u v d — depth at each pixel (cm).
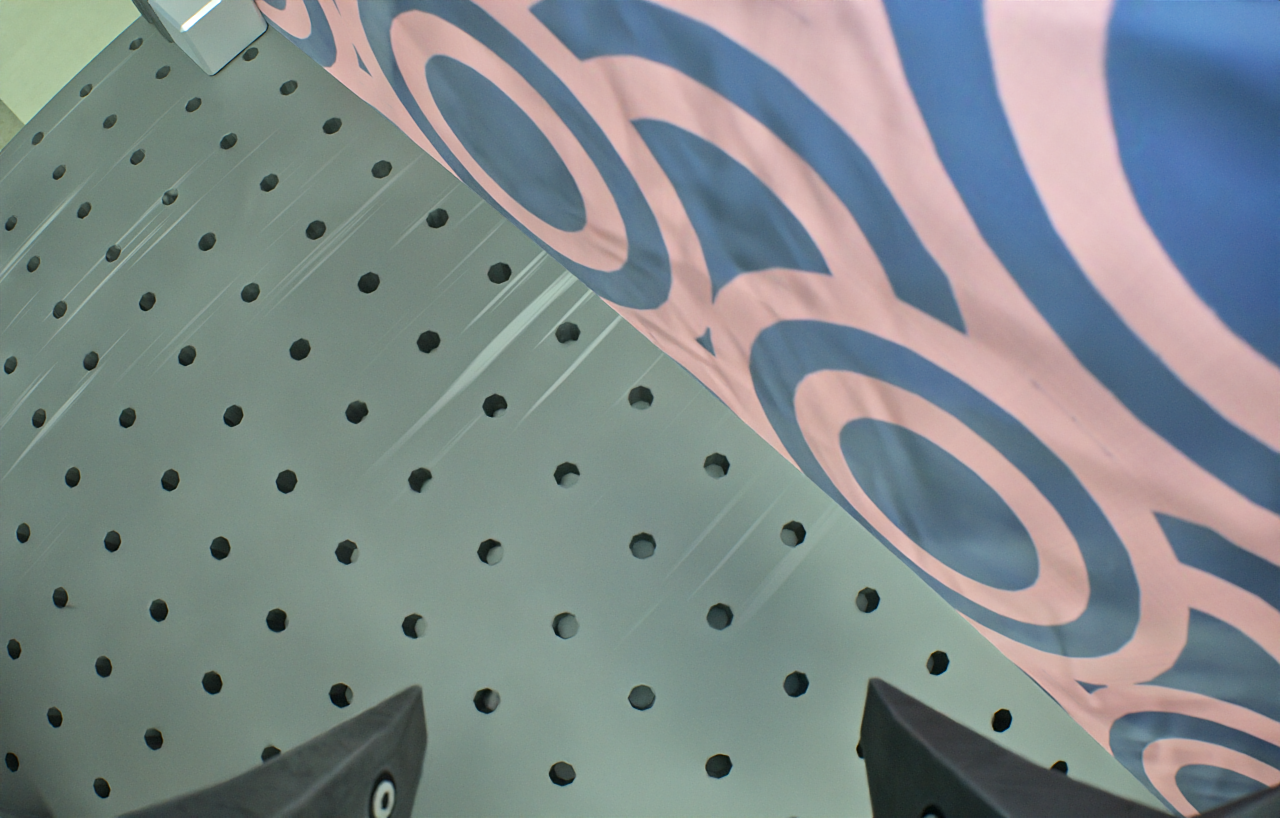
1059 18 5.7
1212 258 5.8
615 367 21.5
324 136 25.6
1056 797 6.2
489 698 19.8
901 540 17.6
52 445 22.8
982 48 6.7
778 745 17.3
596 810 17.3
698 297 17.0
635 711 18.1
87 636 20.3
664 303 18.8
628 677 18.5
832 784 16.7
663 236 16.1
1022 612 14.7
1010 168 7.5
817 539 19.1
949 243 9.3
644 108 12.9
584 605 19.3
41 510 22.0
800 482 19.7
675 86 11.7
